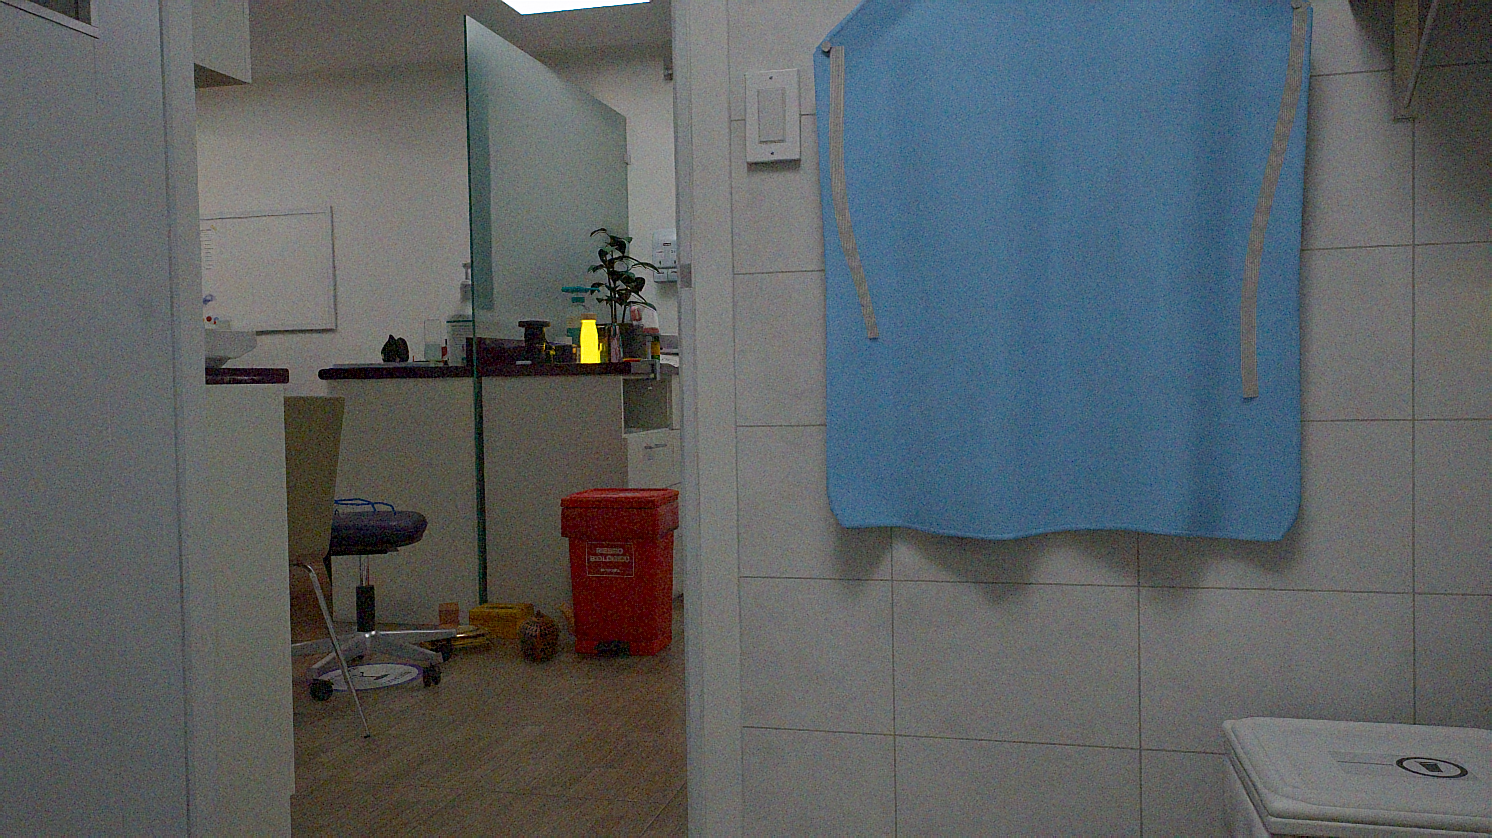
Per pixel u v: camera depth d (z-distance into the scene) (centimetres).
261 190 613.7
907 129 142.5
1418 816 104.6
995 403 139.2
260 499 213.3
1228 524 136.5
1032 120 138.9
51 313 149.6
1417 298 132.5
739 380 151.6
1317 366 135.1
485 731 286.6
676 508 376.3
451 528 413.1
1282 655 137.1
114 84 160.9
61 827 150.4
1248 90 133.6
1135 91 134.9
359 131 598.9
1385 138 132.7
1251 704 138.1
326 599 469.6
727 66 149.4
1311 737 126.1
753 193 150.3
